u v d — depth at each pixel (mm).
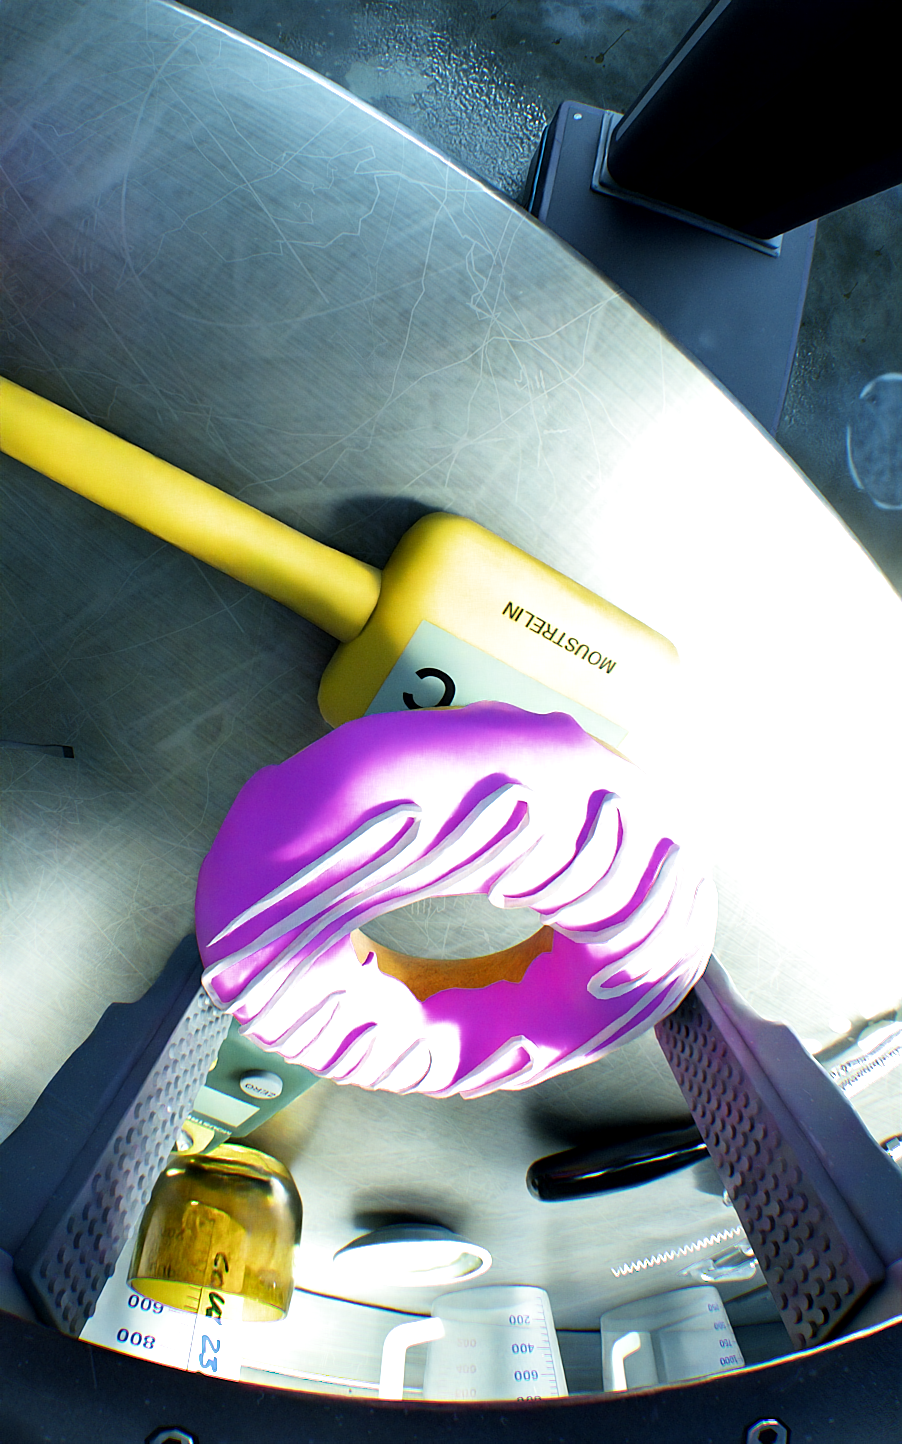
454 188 140
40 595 178
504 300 148
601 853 92
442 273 147
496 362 153
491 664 150
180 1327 194
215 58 132
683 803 185
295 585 152
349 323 152
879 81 284
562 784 94
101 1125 74
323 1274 323
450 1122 241
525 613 146
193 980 117
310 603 153
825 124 372
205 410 160
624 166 617
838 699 173
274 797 104
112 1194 67
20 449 147
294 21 820
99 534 171
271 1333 292
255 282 150
